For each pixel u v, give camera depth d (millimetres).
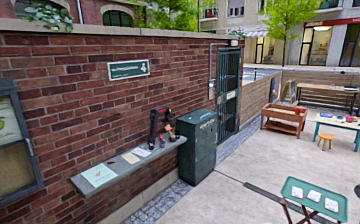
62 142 1621
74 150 1715
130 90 2059
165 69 2406
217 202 2549
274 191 2712
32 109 1422
